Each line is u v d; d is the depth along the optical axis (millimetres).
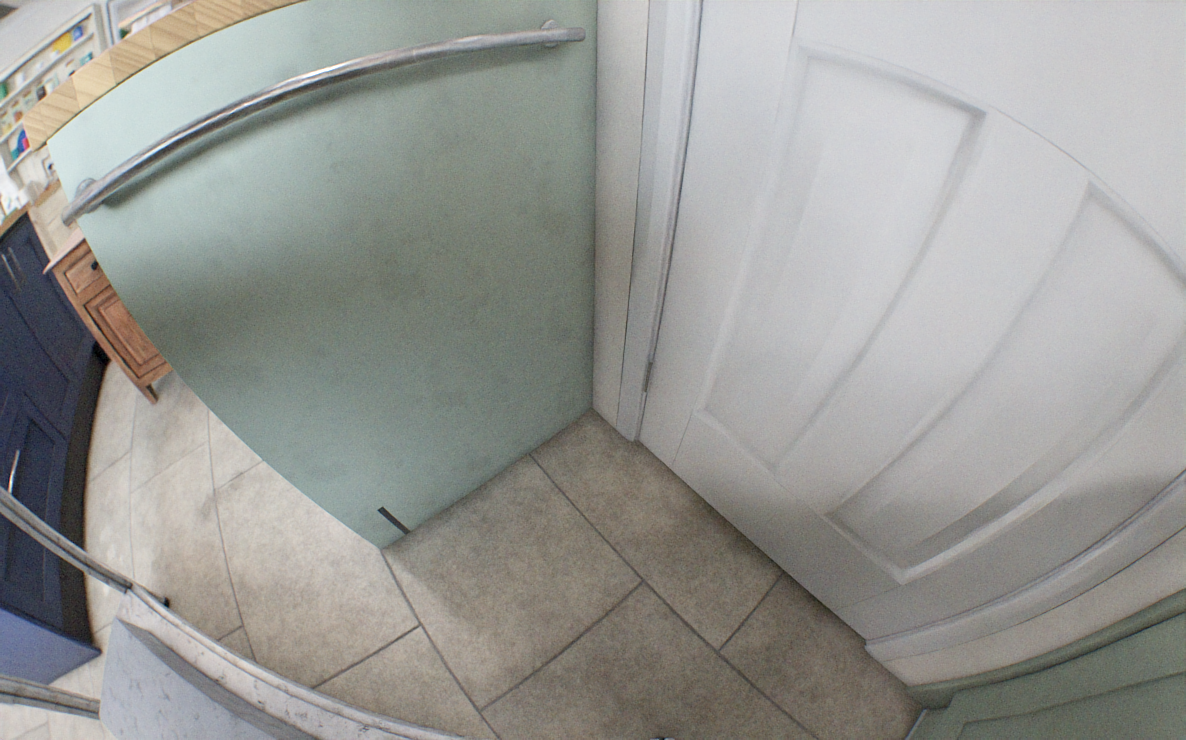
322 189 323
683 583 678
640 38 377
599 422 952
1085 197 135
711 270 499
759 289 462
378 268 413
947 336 287
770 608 628
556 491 824
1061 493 205
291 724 338
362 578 663
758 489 630
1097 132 100
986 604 303
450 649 584
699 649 586
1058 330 191
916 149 245
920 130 235
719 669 556
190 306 277
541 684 548
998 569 285
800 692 502
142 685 216
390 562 695
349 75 244
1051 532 216
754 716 483
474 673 556
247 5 179
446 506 783
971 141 205
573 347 771
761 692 516
